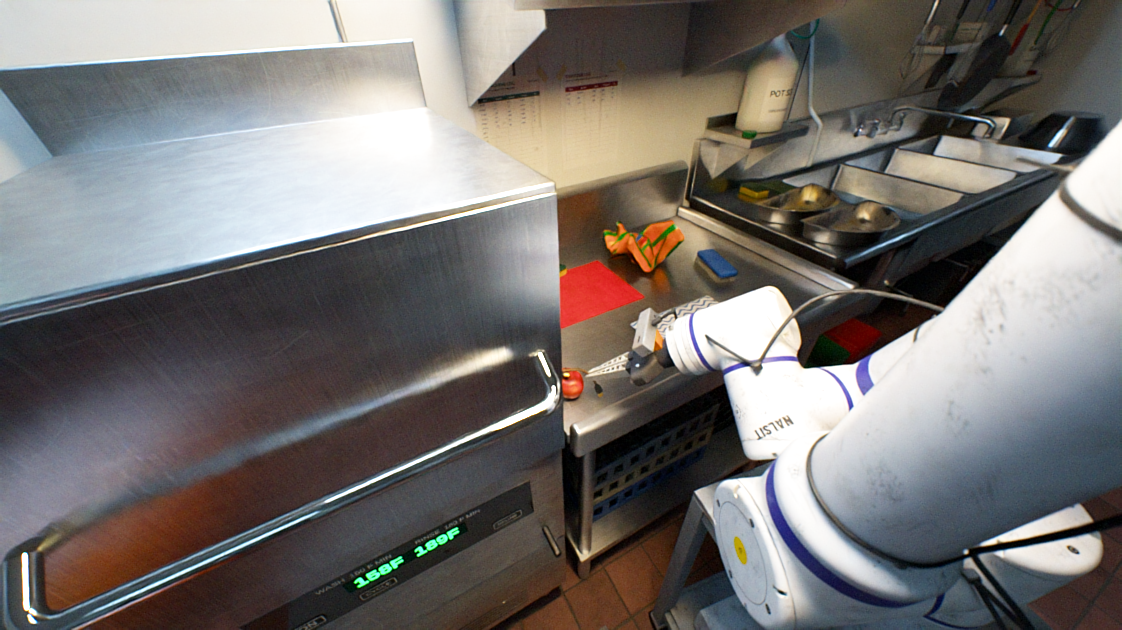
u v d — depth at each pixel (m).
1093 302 0.179
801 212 1.324
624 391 0.846
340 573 0.651
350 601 0.705
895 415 0.283
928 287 2.315
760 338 0.540
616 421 0.754
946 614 0.470
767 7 0.996
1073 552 0.388
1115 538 1.338
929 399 0.257
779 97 1.302
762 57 1.283
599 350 0.953
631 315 1.057
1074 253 0.183
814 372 0.539
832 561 0.354
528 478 0.770
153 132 0.710
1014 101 2.213
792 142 1.676
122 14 0.703
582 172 1.313
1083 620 1.170
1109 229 0.171
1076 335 0.186
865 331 2.010
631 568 1.336
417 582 0.780
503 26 0.725
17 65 0.679
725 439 1.490
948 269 2.208
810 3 0.911
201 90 0.711
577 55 1.108
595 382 0.800
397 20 0.885
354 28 0.858
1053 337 0.194
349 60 0.785
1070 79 2.026
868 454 0.309
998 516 0.256
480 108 1.061
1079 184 0.187
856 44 1.597
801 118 1.643
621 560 1.357
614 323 1.033
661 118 1.347
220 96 0.726
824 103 1.692
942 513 0.276
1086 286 0.180
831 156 1.858
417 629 0.887
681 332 0.620
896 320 2.292
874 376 0.478
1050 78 2.080
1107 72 1.926
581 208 1.333
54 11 0.668
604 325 1.029
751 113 1.355
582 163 1.294
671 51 1.235
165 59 0.672
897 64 1.784
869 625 0.540
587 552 1.188
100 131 0.680
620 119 1.276
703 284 1.159
